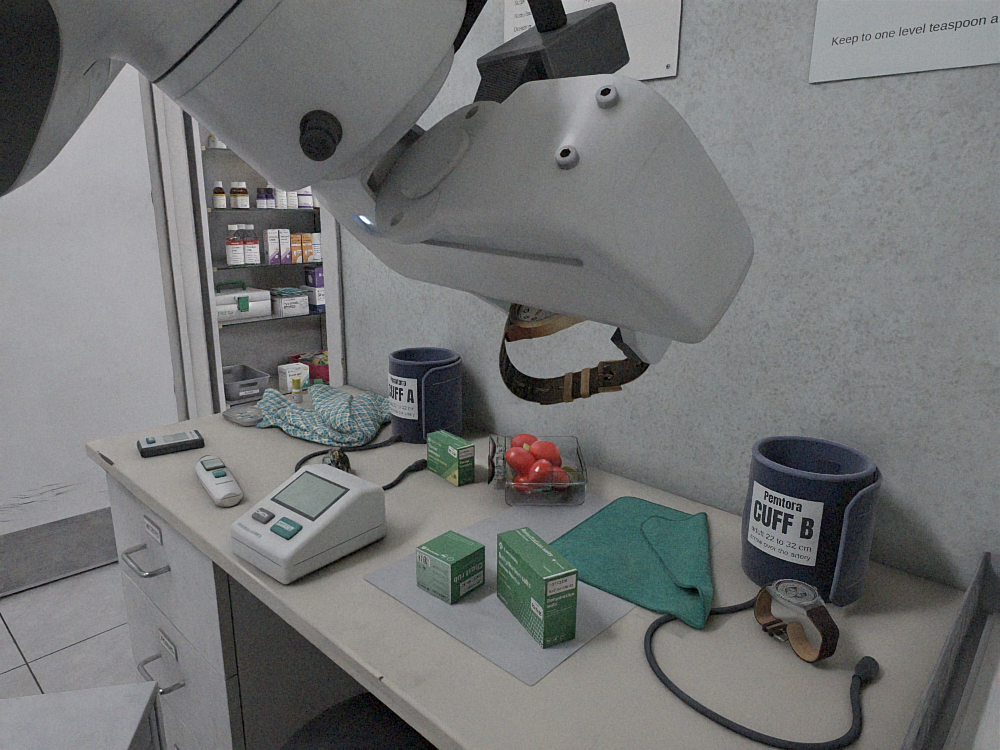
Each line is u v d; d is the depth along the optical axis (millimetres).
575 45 243
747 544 732
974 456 691
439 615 662
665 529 826
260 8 162
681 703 551
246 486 955
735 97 794
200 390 2299
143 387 2128
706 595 663
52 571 2050
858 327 745
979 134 642
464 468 961
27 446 1944
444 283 309
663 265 182
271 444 1119
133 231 2025
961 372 686
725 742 512
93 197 1938
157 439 1086
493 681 574
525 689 565
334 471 824
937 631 647
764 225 797
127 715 791
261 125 184
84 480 2063
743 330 837
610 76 184
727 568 755
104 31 172
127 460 1044
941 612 678
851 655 612
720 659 605
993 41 621
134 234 2028
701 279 191
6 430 1902
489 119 215
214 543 797
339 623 650
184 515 866
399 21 178
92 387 2030
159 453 1062
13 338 1872
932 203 677
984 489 690
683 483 936
